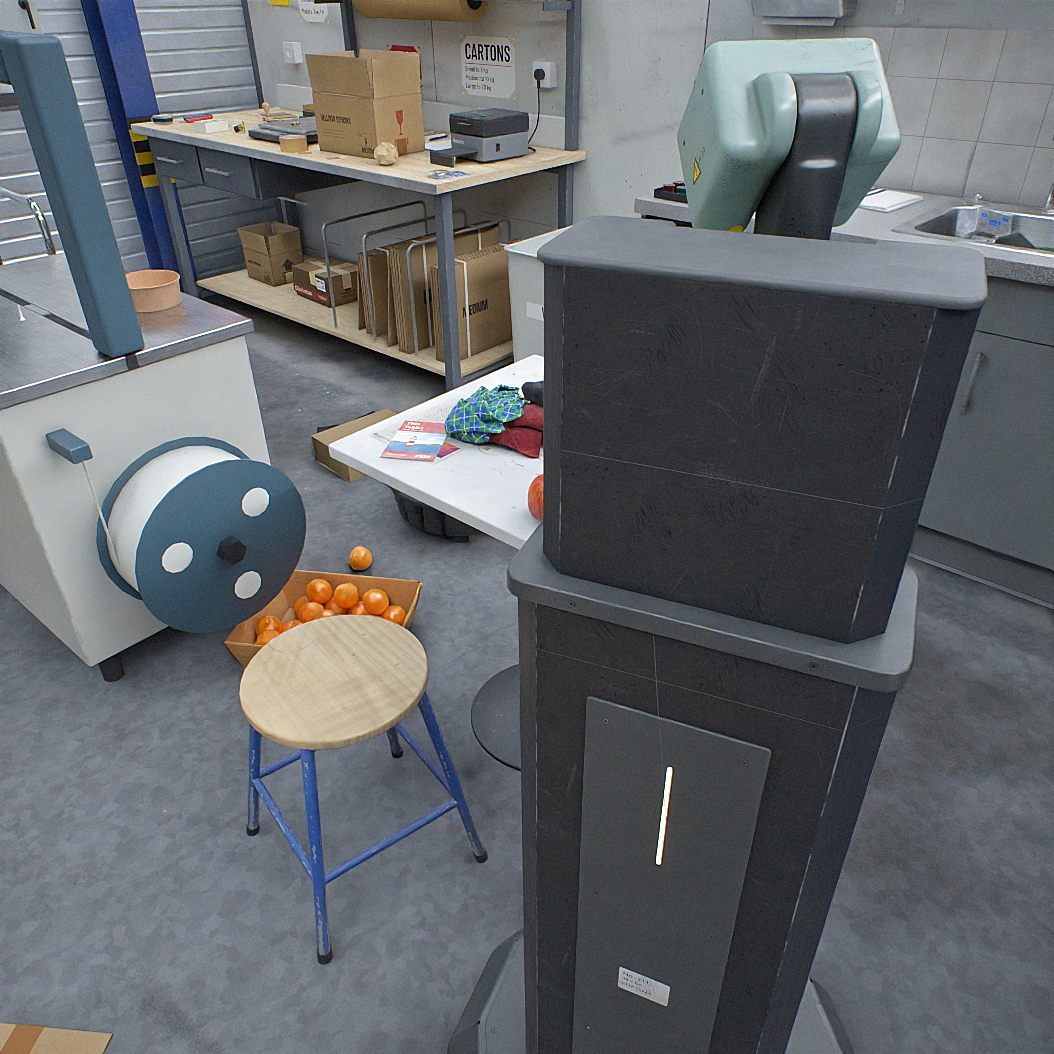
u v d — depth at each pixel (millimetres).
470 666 2166
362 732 1350
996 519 2283
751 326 437
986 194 2472
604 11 3016
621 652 567
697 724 573
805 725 537
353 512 2791
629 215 3296
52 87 1534
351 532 2690
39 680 2134
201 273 4602
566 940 775
